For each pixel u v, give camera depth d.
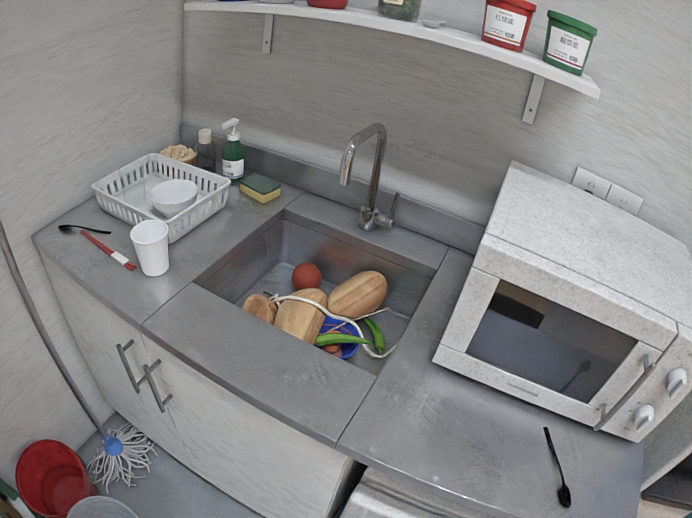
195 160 1.199
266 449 0.749
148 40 0.936
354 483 1.333
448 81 0.804
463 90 0.799
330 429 0.595
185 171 1.038
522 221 0.598
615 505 0.481
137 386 0.843
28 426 0.965
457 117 0.839
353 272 1.044
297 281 1.029
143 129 1.082
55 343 1.029
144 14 0.872
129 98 0.981
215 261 0.858
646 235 0.645
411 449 0.579
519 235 0.564
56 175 0.860
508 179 0.710
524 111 0.752
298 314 0.802
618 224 0.655
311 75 0.943
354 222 1.026
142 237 0.795
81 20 0.708
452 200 0.951
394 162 0.971
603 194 0.747
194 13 0.978
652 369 0.443
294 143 1.074
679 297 0.502
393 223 0.987
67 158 0.873
